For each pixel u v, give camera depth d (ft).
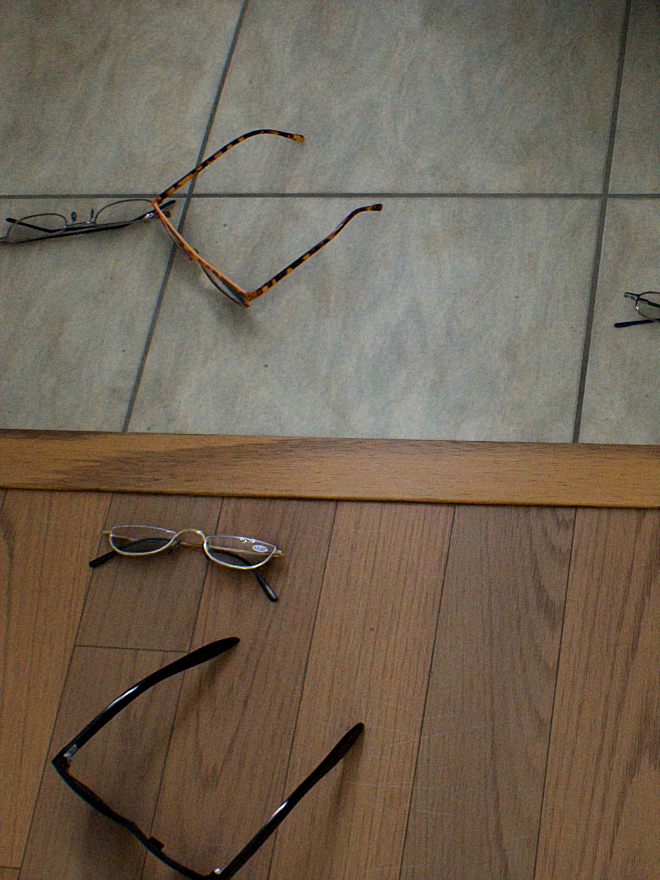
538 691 4.171
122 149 5.228
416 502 4.481
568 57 5.279
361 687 4.210
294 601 4.351
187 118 5.274
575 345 4.707
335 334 4.788
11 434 4.676
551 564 4.355
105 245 5.028
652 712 4.119
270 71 5.352
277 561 4.417
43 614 4.381
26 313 4.916
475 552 4.389
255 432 4.635
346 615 4.320
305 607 4.340
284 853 3.991
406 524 4.448
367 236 4.966
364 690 4.205
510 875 3.925
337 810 4.041
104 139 5.257
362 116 5.217
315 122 5.220
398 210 5.008
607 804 4.002
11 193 5.171
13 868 4.009
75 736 4.189
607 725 4.110
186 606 4.365
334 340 4.778
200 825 4.042
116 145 5.239
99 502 4.552
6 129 5.319
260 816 4.045
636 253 4.857
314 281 4.894
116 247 5.021
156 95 5.339
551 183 5.017
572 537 4.392
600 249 4.875
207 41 5.448
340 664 4.248
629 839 3.952
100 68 5.426
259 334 4.809
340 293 4.863
